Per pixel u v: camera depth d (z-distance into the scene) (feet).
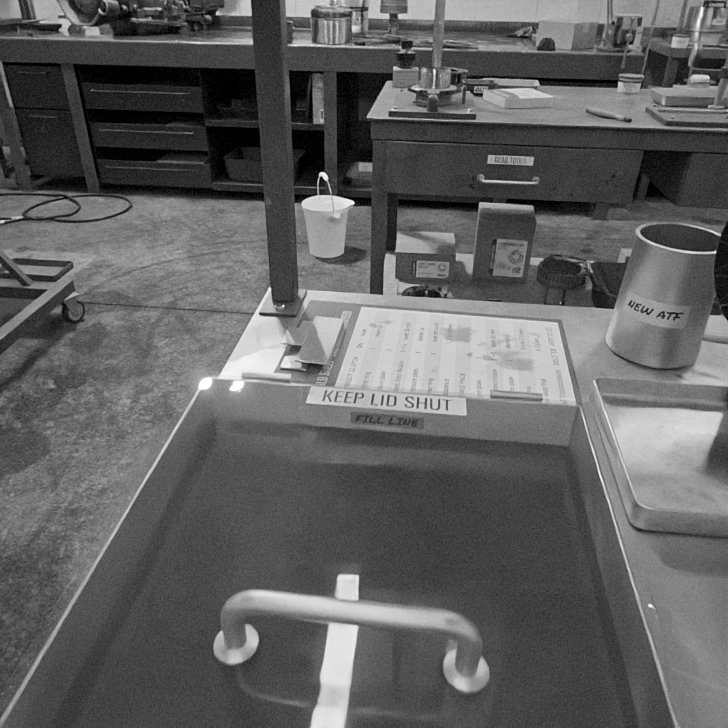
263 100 2.181
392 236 8.820
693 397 2.008
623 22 10.295
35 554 5.208
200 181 13.044
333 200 10.774
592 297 7.564
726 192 5.926
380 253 6.669
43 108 13.539
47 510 5.629
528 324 2.450
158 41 11.616
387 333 2.376
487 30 13.993
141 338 8.248
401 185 6.245
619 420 1.933
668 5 13.397
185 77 14.335
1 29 13.114
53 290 8.080
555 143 5.873
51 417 6.785
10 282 8.267
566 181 6.042
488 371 2.159
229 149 13.970
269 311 2.516
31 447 6.360
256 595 0.930
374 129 5.995
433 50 6.501
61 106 12.563
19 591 4.899
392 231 8.781
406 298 2.661
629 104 6.651
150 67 14.309
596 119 5.950
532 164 5.995
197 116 14.760
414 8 13.981
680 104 6.520
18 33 12.573
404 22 14.098
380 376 2.125
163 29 12.742
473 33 13.918
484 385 2.086
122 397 7.116
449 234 8.445
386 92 7.105
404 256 7.926
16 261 8.733
